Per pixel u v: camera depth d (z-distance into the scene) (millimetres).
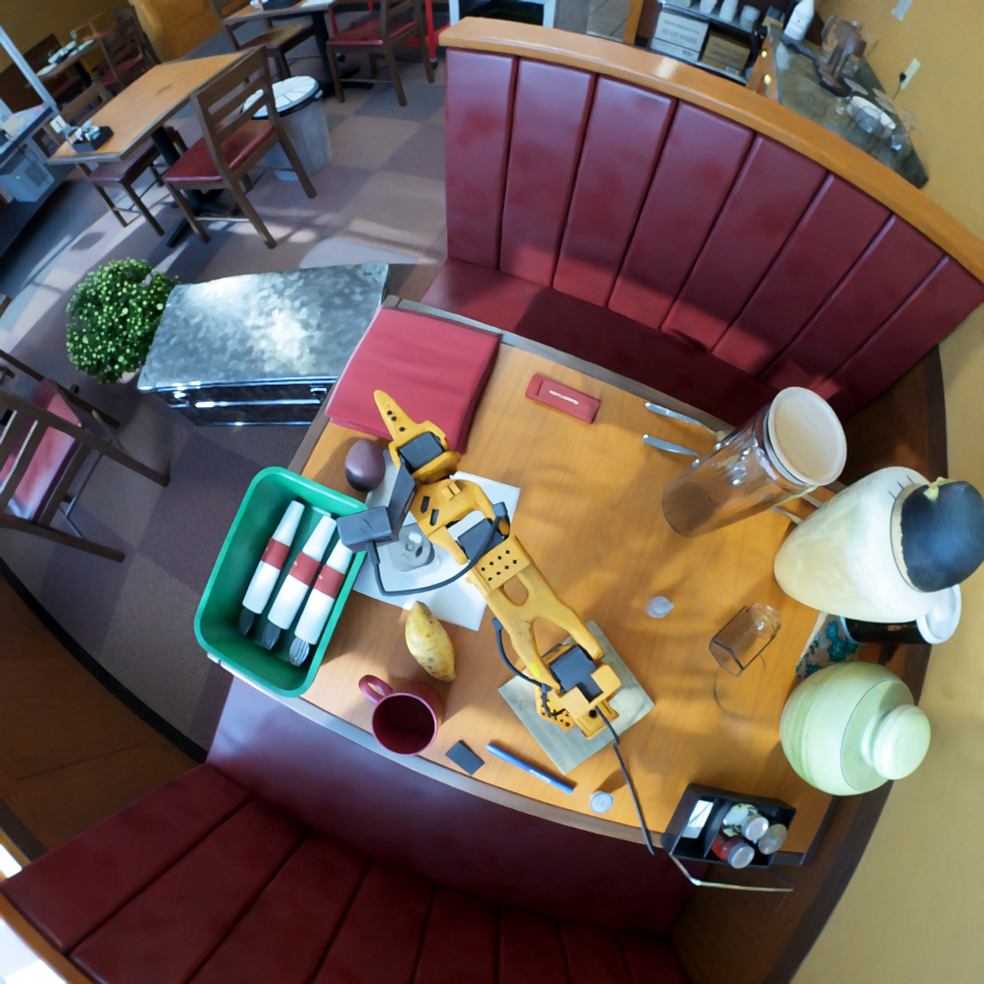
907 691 403
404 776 821
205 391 1244
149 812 562
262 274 1269
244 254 1730
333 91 2128
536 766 567
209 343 1206
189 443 1497
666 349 1072
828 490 664
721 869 710
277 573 617
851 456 937
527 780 562
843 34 707
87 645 1294
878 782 376
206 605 544
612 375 715
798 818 519
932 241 493
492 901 747
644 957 606
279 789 813
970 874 228
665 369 1054
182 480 1460
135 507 1435
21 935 200
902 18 644
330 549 644
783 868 552
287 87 1450
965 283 499
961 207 550
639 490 666
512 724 584
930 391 660
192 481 1459
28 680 875
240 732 841
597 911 730
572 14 1221
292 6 1327
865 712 402
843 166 483
